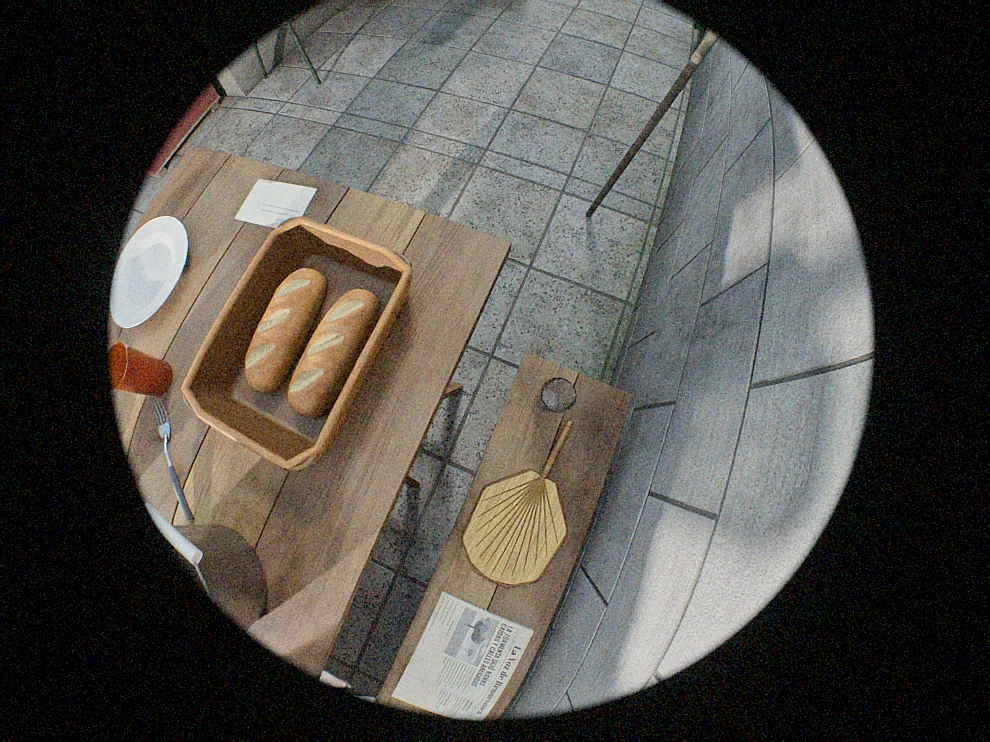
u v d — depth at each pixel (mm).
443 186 1423
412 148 1487
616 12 1838
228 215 532
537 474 680
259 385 412
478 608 611
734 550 346
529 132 1506
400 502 1083
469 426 1149
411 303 481
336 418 372
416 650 587
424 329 470
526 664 583
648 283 1199
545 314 1257
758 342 470
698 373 613
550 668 630
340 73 1664
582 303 1269
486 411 1162
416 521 1066
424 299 482
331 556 389
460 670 575
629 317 1249
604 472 687
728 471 425
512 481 677
